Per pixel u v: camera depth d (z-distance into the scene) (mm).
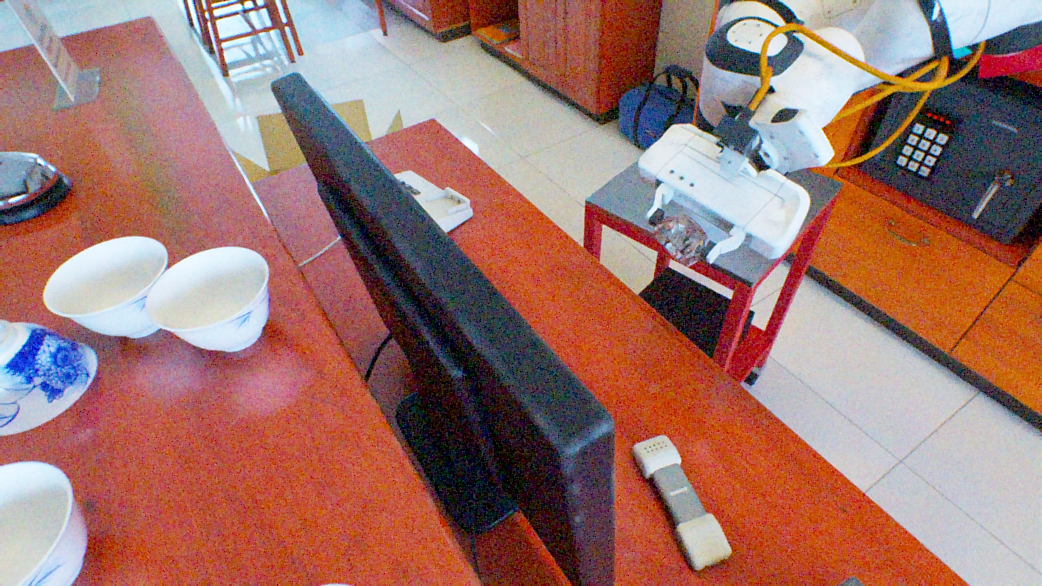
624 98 2462
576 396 300
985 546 1343
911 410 1596
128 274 462
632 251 2096
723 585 612
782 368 1713
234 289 452
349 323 895
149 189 590
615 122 2716
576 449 285
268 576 322
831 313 1850
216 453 377
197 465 372
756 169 692
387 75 3169
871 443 1534
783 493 677
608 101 2601
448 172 1165
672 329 856
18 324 404
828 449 1528
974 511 1399
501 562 639
